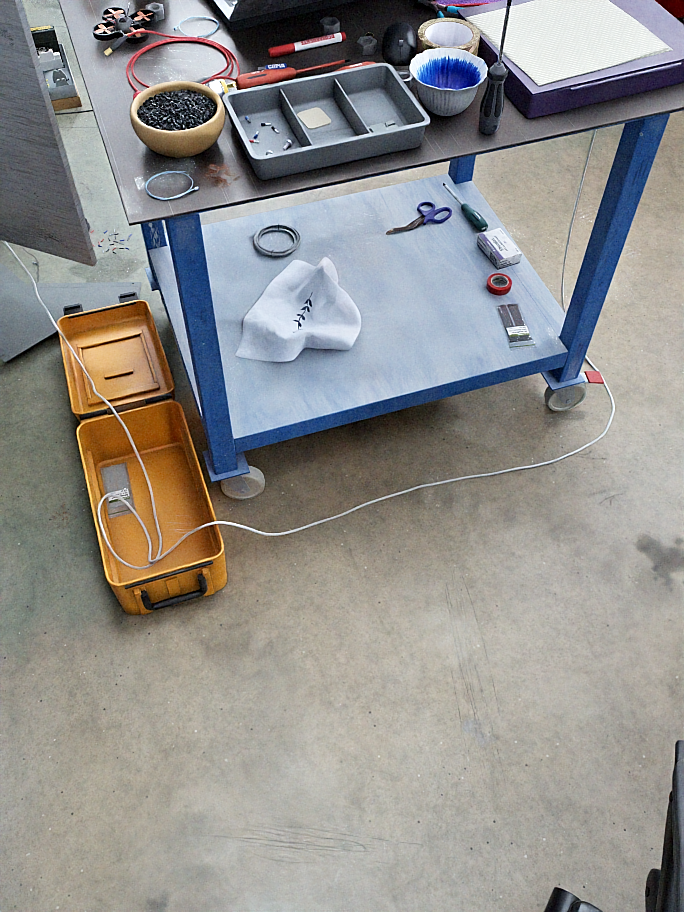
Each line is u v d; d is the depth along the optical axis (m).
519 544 1.908
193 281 1.419
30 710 1.683
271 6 1.506
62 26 3.207
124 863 1.523
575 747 1.645
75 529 1.926
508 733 1.660
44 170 1.936
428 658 1.749
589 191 2.651
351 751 1.638
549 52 1.407
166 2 1.589
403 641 1.770
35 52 1.713
